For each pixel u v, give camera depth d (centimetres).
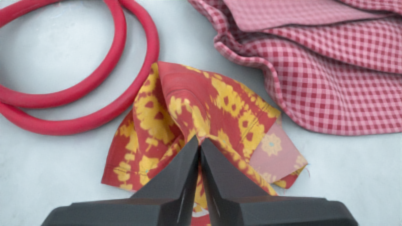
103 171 21.6
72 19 29.2
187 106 13.7
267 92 25.3
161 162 18.6
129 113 22.3
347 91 27.7
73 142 22.5
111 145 21.4
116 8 27.8
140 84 24.3
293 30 25.5
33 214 19.3
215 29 28.7
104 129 23.4
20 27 28.0
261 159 21.6
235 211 5.4
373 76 29.0
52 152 21.8
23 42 27.0
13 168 20.8
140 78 24.4
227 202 6.2
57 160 21.5
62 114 23.6
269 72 24.6
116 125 23.7
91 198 20.4
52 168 21.2
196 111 13.3
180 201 7.2
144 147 20.0
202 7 27.3
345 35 28.0
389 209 22.3
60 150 22.0
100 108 24.3
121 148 22.1
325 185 22.9
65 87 24.9
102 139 22.9
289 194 22.3
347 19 27.5
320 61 27.5
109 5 28.1
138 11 28.7
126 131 22.7
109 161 21.1
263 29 24.2
